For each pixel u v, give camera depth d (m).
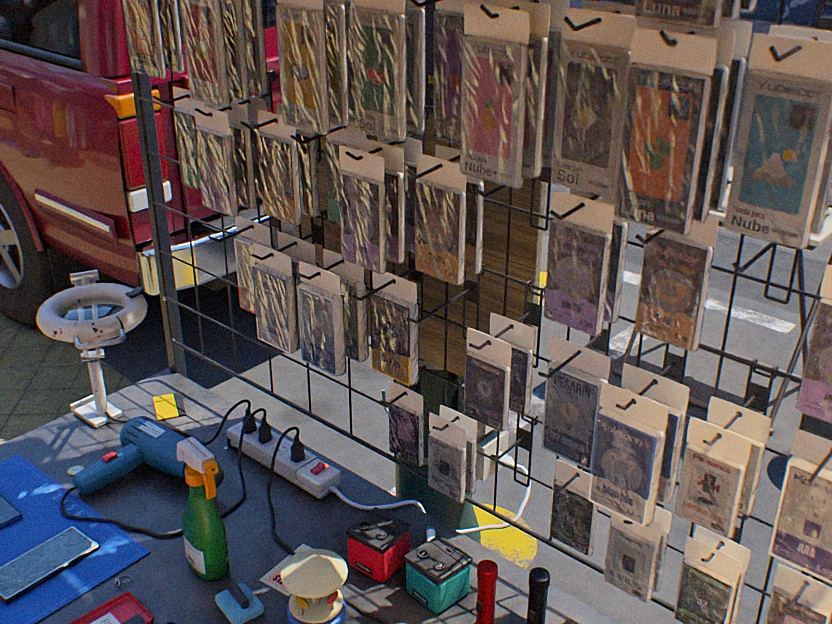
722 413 1.048
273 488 1.628
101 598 1.394
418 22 1.154
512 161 1.040
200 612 1.370
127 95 2.790
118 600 1.385
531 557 2.613
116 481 1.644
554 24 1.036
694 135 0.887
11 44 3.121
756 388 1.060
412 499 1.765
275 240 3.292
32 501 1.589
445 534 1.524
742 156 0.901
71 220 3.104
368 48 1.174
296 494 1.614
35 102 3.034
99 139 2.864
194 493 1.380
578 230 1.056
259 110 1.366
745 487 1.055
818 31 0.857
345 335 1.433
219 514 1.557
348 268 1.391
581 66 0.983
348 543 1.436
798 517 1.017
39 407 3.280
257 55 1.374
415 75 1.186
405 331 1.338
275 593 1.405
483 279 1.429
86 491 1.595
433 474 1.415
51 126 3.004
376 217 1.215
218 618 1.360
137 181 2.899
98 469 1.610
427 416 1.671
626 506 1.110
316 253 1.676
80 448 1.731
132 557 1.468
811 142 0.853
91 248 3.144
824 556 1.012
